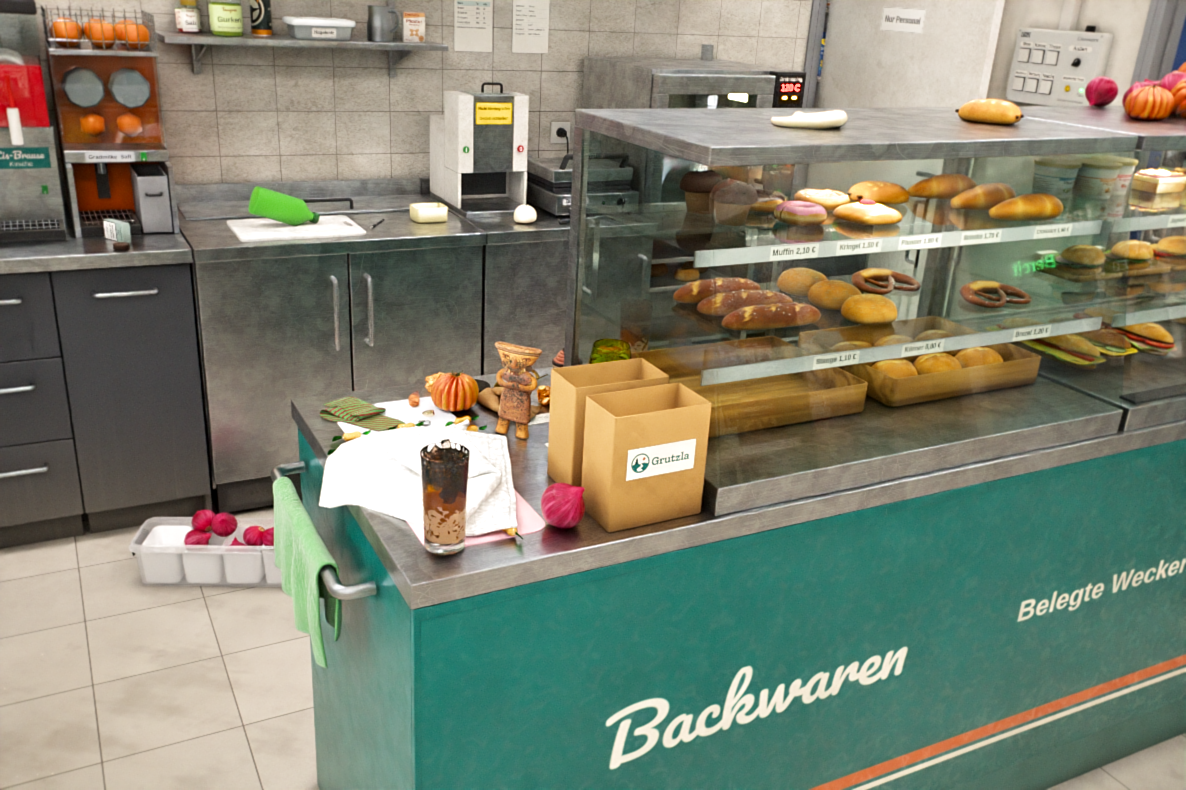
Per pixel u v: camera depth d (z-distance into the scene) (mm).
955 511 1916
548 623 1560
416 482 1698
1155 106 2201
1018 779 2357
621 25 4118
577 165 1924
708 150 1545
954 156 1769
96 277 2948
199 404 3207
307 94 3666
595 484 1603
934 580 1959
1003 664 2166
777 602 1779
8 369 2928
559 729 1647
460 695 1530
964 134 1843
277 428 3349
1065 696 2324
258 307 3184
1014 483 1968
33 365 2954
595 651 1624
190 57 3458
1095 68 4543
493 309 3556
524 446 1868
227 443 3291
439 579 1443
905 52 4172
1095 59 4538
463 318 3515
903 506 1844
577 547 1543
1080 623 2247
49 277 2895
